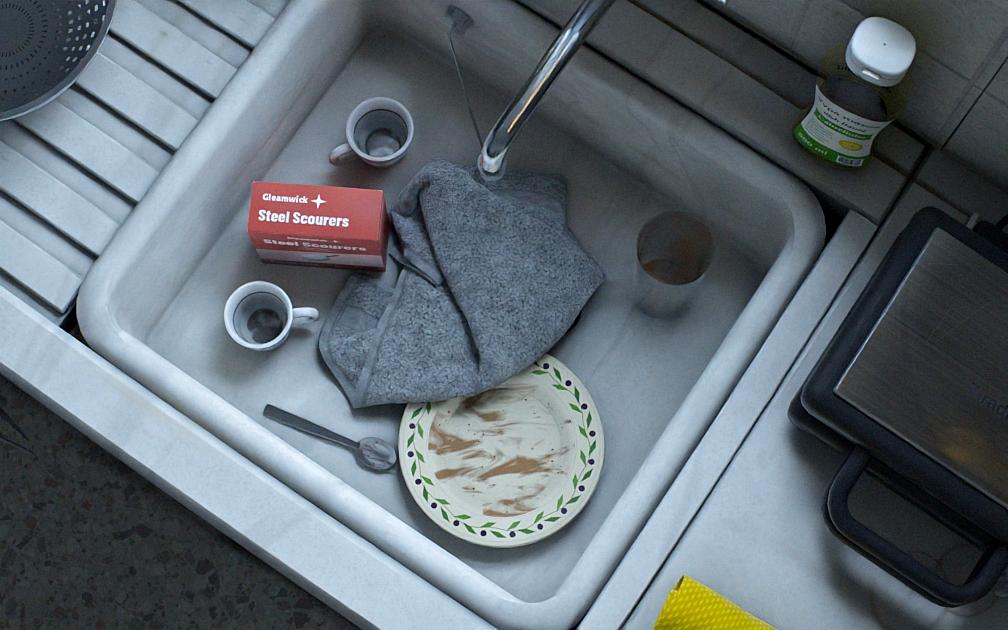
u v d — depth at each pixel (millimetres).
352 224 1584
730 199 1599
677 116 1542
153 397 1487
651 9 1565
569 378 1643
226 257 1691
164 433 1475
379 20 1724
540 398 1648
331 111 1726
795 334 1498
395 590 1446
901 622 1442
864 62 1313
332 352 1648
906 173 1531
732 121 1541
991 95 1388
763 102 1546
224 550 2329
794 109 1544
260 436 1475
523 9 1568
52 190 1540
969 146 1493
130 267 1517
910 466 1371
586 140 1699
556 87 1618
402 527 1463
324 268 1689
